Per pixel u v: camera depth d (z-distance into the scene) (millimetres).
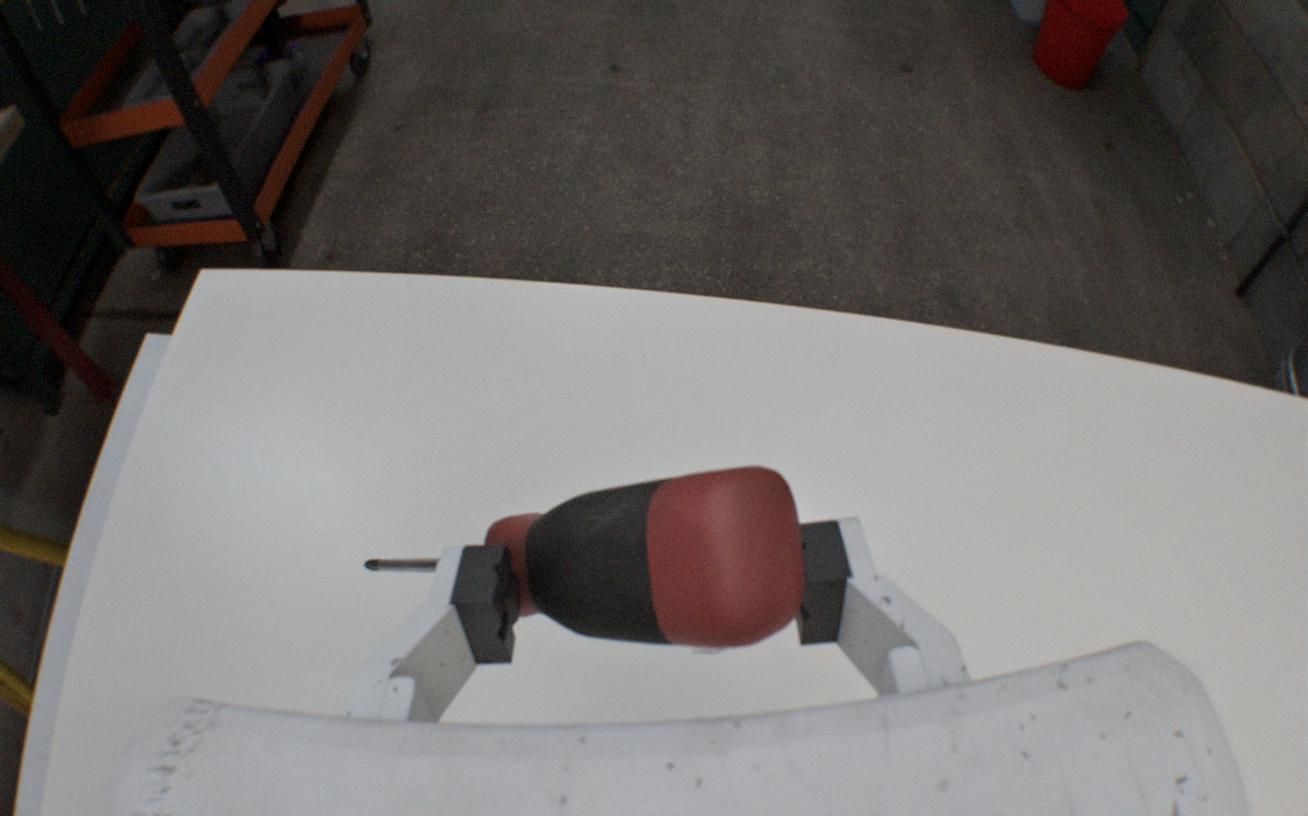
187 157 1347
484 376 366
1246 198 1341
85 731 270
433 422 354
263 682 291
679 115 1588
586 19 1792
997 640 298
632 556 122
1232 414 351
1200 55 1466
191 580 313
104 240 1496
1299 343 1010
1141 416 351
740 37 1747
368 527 328
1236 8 1245
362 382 365
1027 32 1858
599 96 1625
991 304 1338
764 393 359
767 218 1435
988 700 90
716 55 1705
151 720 96
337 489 337
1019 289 1358
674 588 115
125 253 1456
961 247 1408
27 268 1104
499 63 1704
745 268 1373
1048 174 1534
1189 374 365
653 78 1657
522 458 344
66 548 1052
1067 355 370
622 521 124
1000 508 328
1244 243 1368
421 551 323
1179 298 1364
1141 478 332
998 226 1441
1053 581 309
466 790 88
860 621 123
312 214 1475
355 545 324
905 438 347
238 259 1425
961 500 331
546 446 347
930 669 104
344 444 348
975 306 1335
